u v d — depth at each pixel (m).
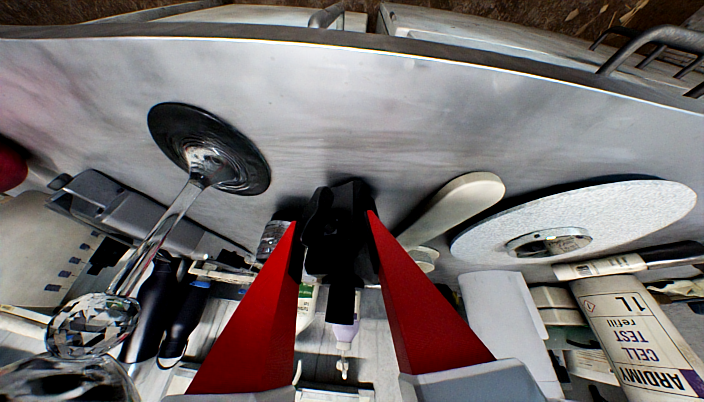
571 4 0.500
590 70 0.151
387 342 0.481
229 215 0.181
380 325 0.505
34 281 0.162
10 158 0.108
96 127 0.093
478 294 0.258
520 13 0.540
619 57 0.115
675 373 0.165
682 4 0.415
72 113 0.085
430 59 0.057
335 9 0.181
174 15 0.400
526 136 0.076
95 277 0.507
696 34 0.098
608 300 0.227
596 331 0.235
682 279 0.241
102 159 0.119
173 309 0.387
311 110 0.077
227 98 0.075
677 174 0.081
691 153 0.071
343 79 0.065
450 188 0.102
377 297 0.537
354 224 0.087
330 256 0.086
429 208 0.119
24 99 0.078
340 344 0.394
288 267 0.072
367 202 0.125
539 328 0.213
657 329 0.187
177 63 0.063
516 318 0.219
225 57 0.061
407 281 0.058
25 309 0.317
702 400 0.149
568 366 0.411
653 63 0.344
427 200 0.125
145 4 0.584
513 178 0.099
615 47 0.507
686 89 0.174
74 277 0.205
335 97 0.071
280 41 0.057
